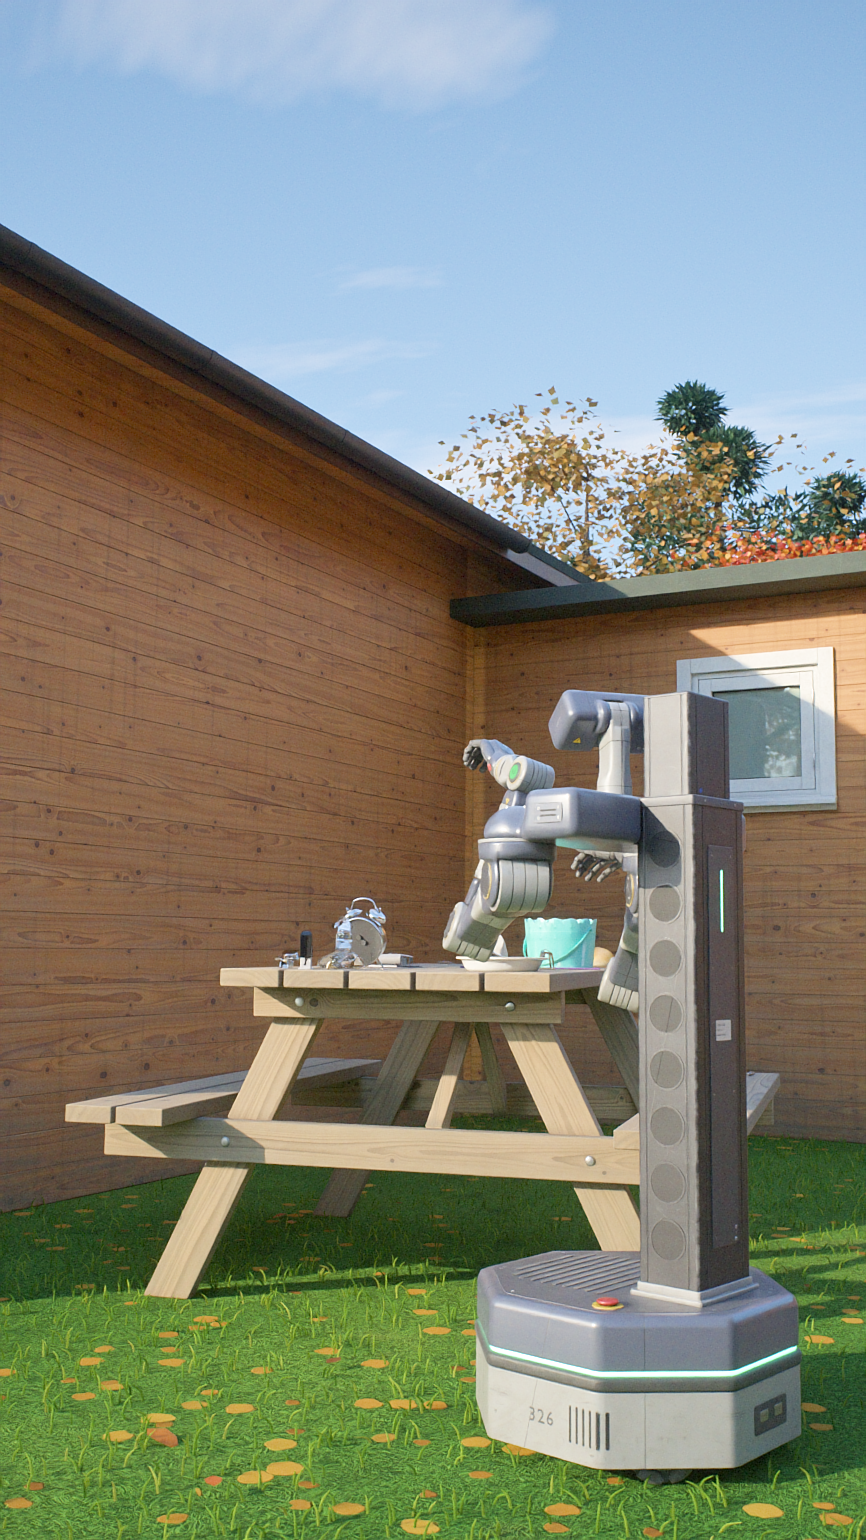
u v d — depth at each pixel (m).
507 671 7.110
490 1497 2.118
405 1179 5.012
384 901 6.332
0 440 4.442
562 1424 2.188
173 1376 2.695
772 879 6.375
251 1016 5.434
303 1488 2.145
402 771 6.526
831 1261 3.758
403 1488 2.149
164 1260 3.302
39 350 4.611
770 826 6.404
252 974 3.108
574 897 6.812
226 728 5.384
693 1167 2.274
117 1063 4.771
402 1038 4.301
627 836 2.362
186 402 5.266
